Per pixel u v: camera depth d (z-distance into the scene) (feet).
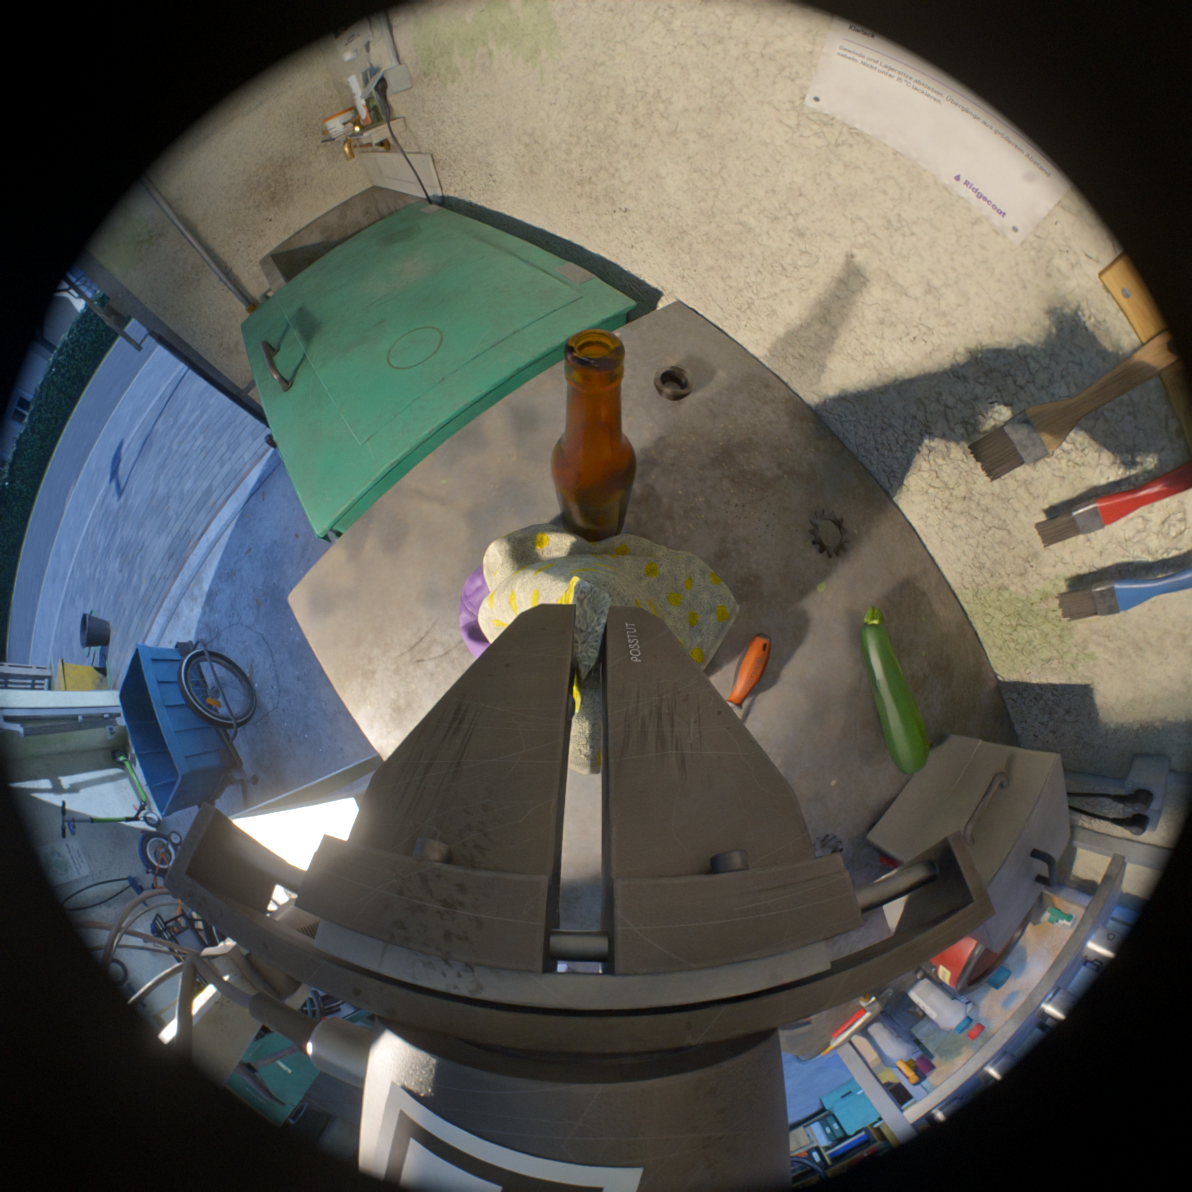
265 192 1.078
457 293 1.260
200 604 3.844
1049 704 0.823
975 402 0.651
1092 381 0.249
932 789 0.865
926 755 0.889
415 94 0.645
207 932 1.157
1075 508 0.418
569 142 0.819
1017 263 0.248
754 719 1.073
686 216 0.925
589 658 0.300
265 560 3.994
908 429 0.946
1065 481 0.484
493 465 1.179
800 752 1.058
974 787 0.705
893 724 0.965
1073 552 0.542
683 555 1.104
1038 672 0.855
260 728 3.624
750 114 0.398
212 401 4.489
